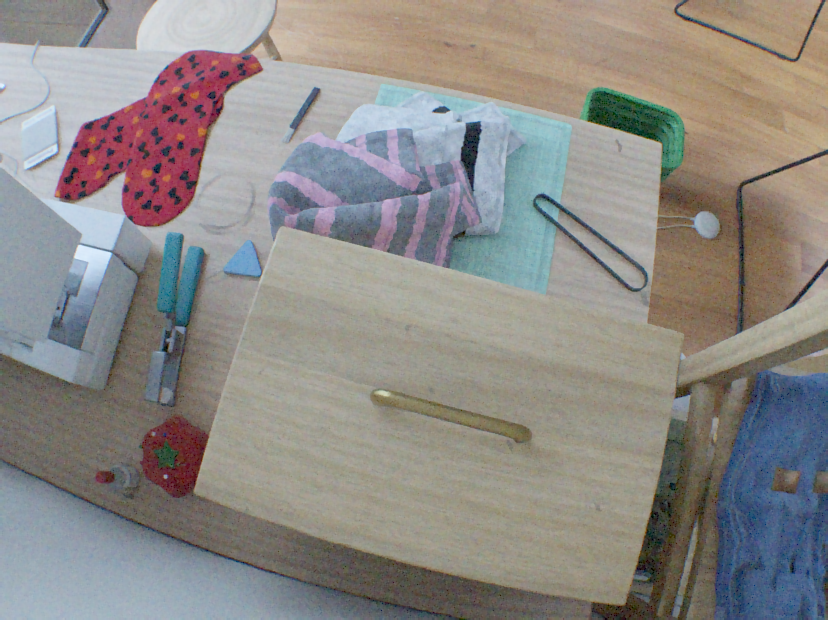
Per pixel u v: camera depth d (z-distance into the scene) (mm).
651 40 1596
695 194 1449
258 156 608
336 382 397
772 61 1612
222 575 434
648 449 389
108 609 269
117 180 599
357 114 591
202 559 464
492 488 380
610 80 1541
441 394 397
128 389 536
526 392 398
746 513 446
